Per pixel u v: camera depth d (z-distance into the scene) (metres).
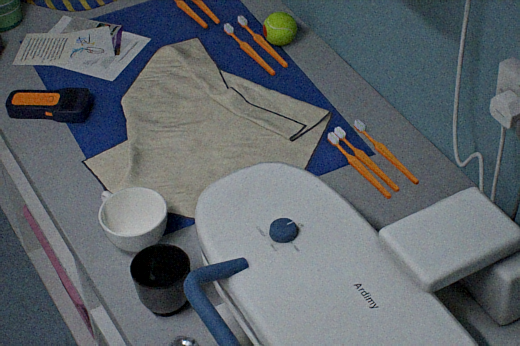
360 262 1.506
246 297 1.474
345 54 2.094
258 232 1.559
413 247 1.487
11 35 2.228
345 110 1.994
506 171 1.735
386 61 1.955
